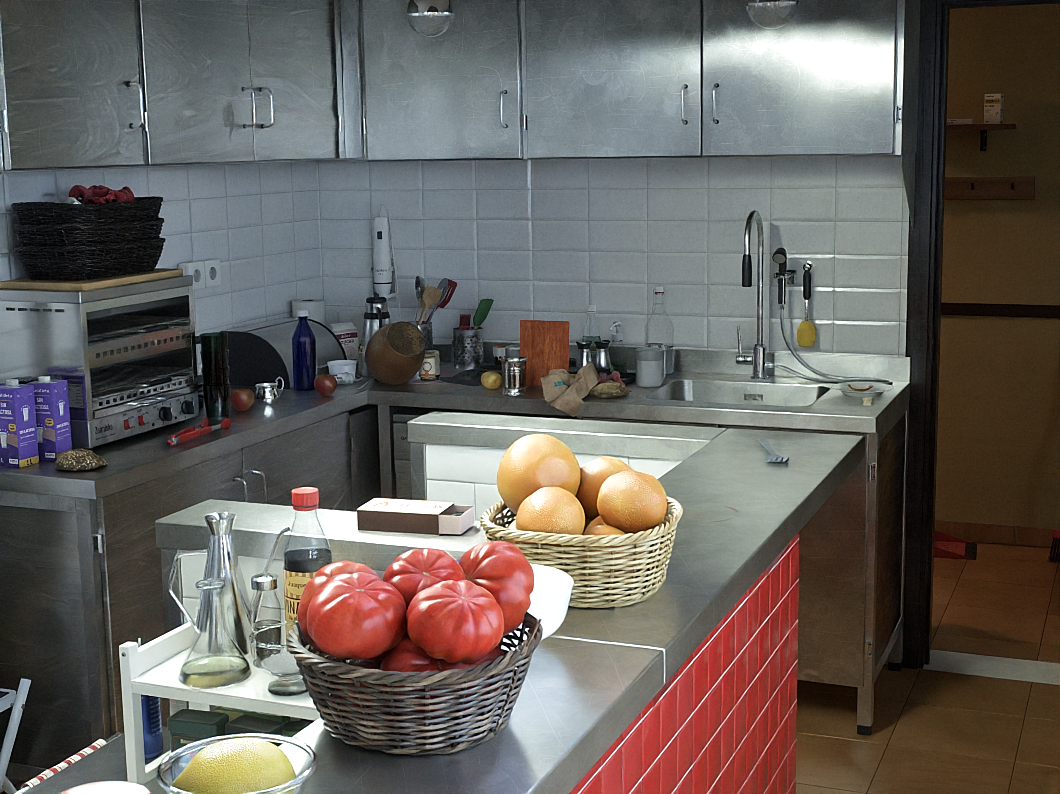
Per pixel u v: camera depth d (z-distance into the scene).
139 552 3.624
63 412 3.657
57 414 3.634
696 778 2.089
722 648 2.192
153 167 4.431
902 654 4.745
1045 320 5.960
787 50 4.273
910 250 4.541
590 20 4.481
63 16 3.555
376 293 4.868
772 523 2.024
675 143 4.441
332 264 5.328
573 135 4.559
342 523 2.065
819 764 4.041
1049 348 5.972
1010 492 6.120
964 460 6.170
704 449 2.510
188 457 3.767
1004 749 4.118
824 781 3.934
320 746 1.302
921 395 4.598
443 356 5.188
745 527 2.006
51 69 3.526
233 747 1.101
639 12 4.420
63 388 3.652
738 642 2.278
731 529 1.997
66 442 3.674
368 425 4.717
